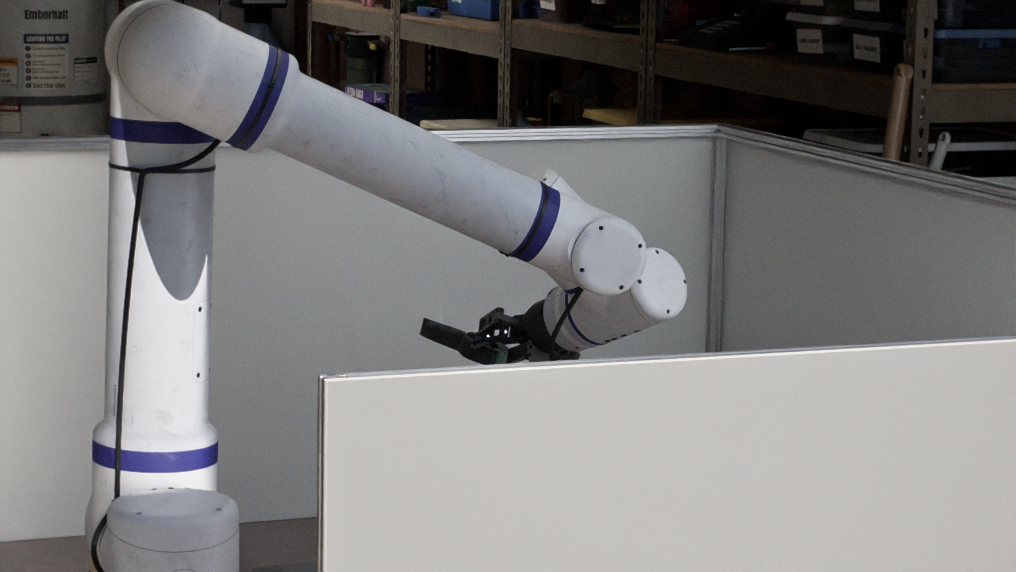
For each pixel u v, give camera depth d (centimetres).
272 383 400.8
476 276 410.8
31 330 384.9
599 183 416.3
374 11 772.6
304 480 405.5
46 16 924.0
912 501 223.4
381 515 204.6
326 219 399.6
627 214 419.1
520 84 813.4
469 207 300.1
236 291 396.0
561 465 210.0
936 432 223.2
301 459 404.7
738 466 216.3
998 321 345.4
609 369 210.2
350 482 203.2
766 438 216.9
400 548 205.7
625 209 418.9
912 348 220.9
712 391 214.1
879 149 491.7
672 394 212.8
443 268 408.5
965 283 353.0
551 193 304.9
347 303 403.3
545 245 303.7
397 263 405.3
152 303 304.1
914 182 364.9
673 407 213.0
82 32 933.8
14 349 384.4
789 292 403.0
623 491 212.5
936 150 476.1
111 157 305.1
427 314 408.7
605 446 211.2
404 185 297.7
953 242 355.6
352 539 204.0
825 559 221.1
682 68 565.6
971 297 351.7
